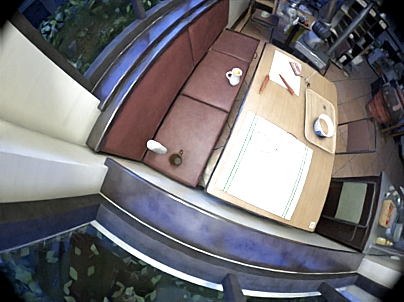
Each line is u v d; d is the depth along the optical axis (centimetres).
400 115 71.8
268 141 65.2
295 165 63.1
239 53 109.0
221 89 101.7
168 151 93.1
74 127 36.7
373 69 188.0
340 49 96.3
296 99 70.5
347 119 148.1
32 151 14.2
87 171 30.5
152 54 51.5
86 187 31.5
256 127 66.4
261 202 60.1
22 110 15.0
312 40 64.3
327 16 39.5
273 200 60.2
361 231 50.0
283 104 69.6
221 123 96.9
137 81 50.1
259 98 69.9
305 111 69.2
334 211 89.2
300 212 59.1
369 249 37.4
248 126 66.5
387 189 45.3
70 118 33.6
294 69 73.6
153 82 63.2
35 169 14.1
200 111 98.6
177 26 55.6
